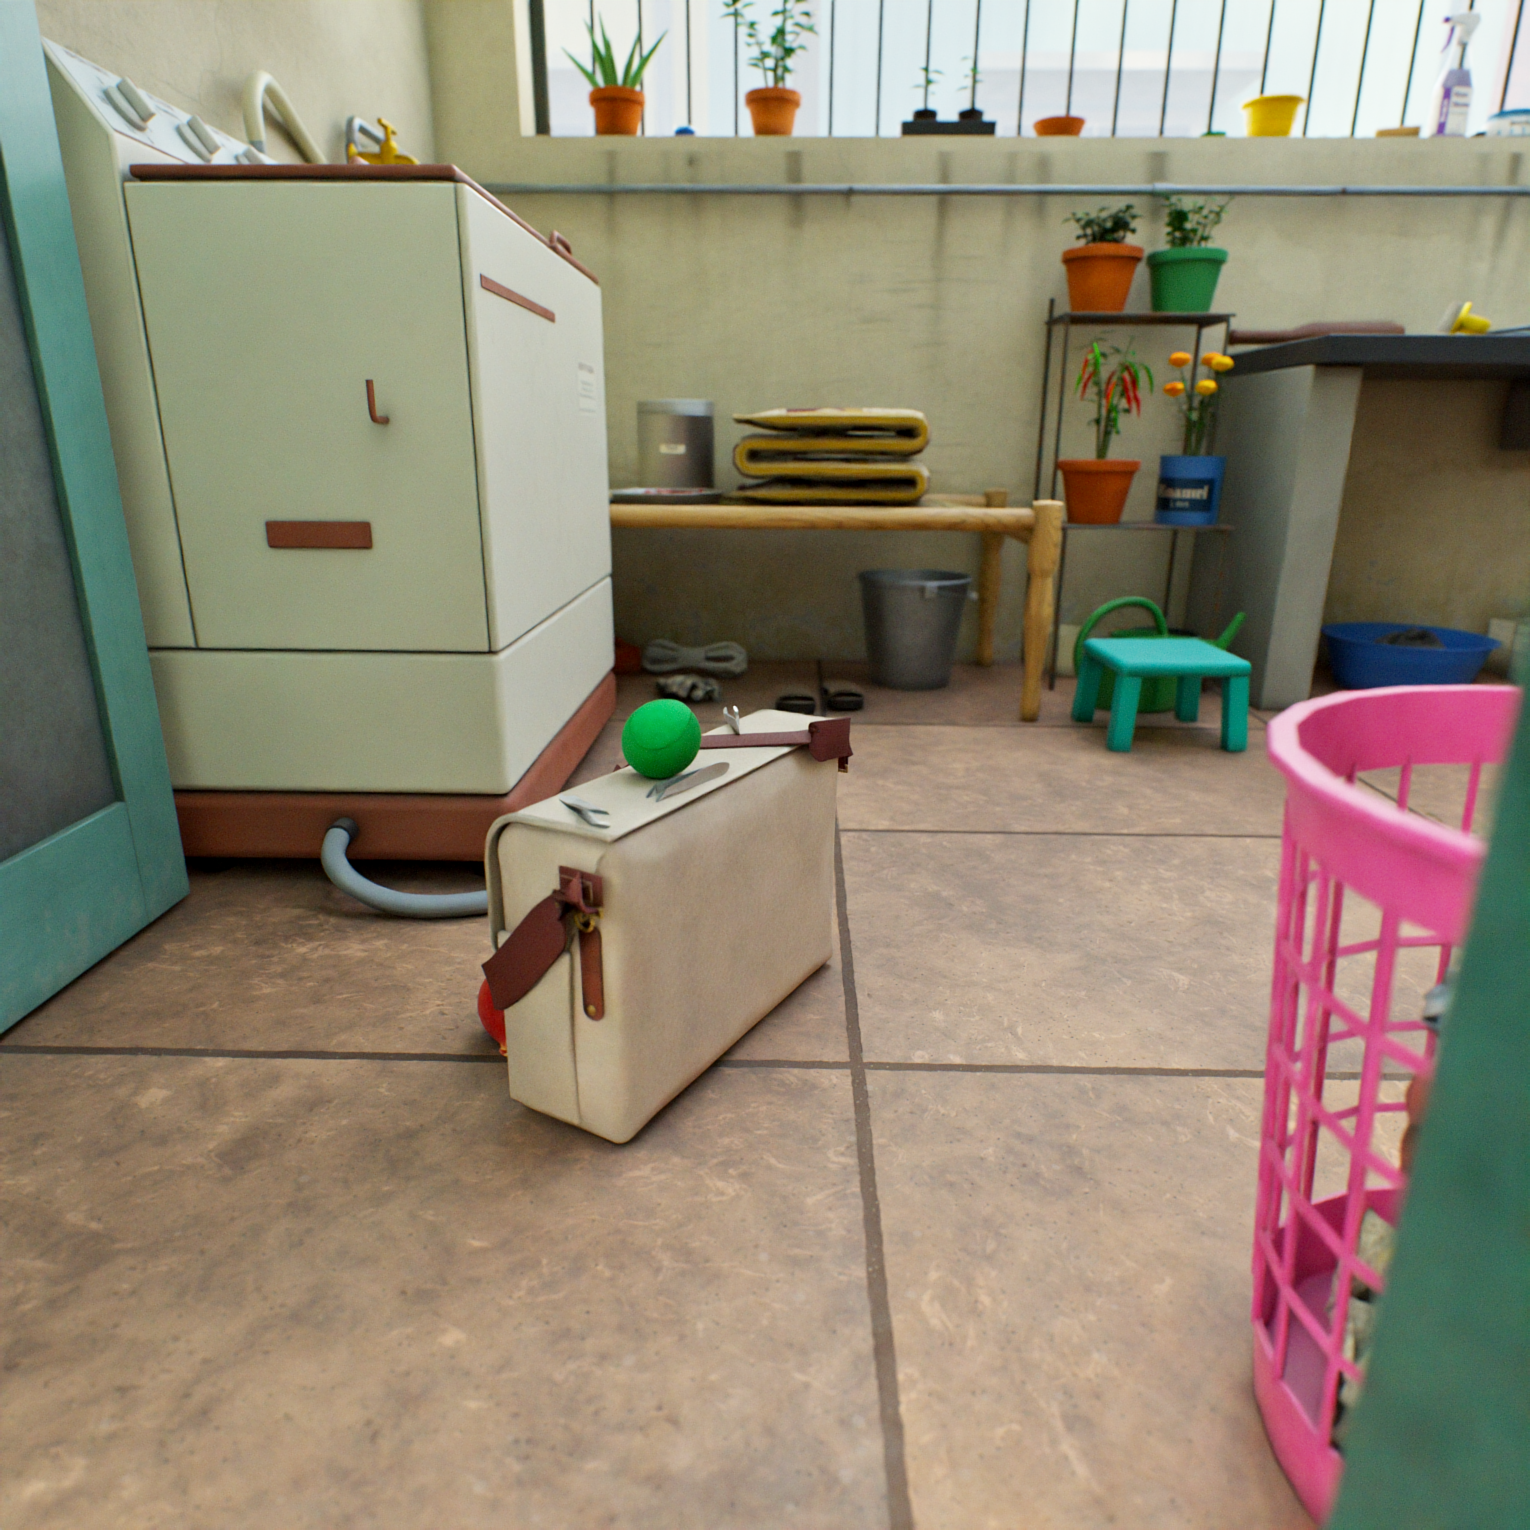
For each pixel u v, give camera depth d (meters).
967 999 1.057
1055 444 2.334
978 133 2.349
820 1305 0.681
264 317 1.121
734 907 0.903
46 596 1.025
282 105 1.608
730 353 2.490
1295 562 2.117
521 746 1.329
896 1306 0.681
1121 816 1.579
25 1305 0.677
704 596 2.666
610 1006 0.787
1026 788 1.704
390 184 1.080
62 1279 0.698
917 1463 0.576
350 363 1.133
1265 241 2.390
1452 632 2.467
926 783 1.725
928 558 2.623
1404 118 2.449
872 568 2.634
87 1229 0.742
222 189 1.085
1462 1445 0.233
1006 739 1.985
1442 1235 0.241
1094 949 1.164
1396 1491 0.257
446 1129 0.852
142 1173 0.799
